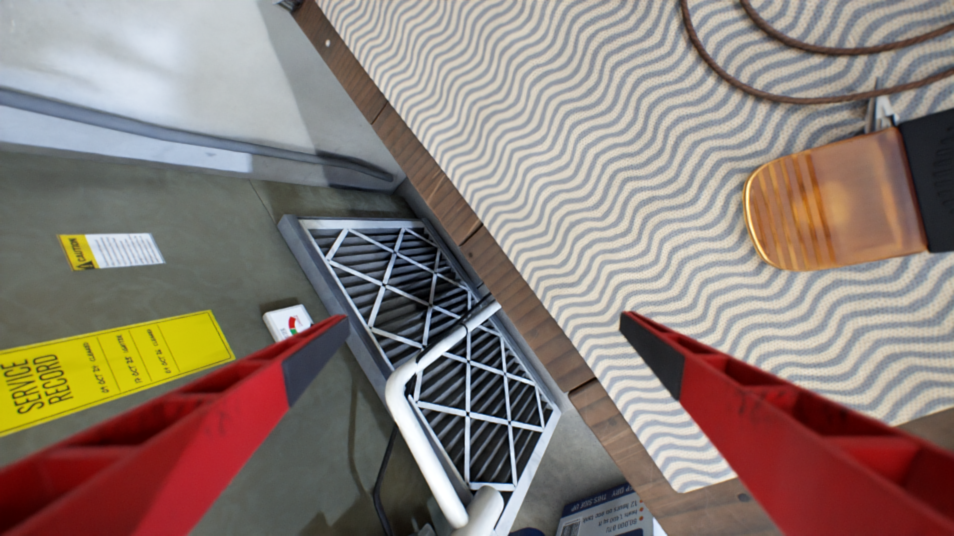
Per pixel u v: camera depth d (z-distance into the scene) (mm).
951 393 158
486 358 736
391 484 442
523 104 233
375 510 409
